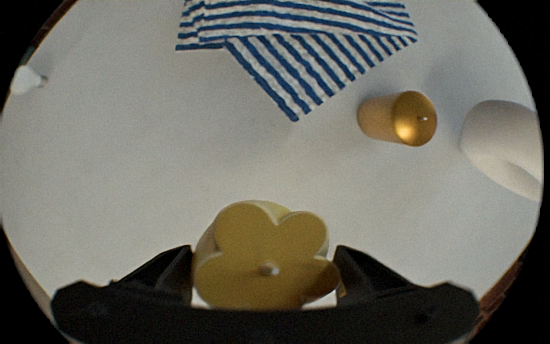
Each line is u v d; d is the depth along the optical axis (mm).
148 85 323
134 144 341
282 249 104
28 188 350
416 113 229
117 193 356
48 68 301
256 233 105
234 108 335
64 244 378
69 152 339
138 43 308
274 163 352
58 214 363
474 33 303
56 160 341
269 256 102
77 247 379
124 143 340
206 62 320
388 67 325
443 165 358
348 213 370
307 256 104
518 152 155
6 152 330
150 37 307
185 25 302
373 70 326
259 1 272
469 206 378
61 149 337
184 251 105
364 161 354
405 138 239
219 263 99
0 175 341
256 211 108
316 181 358
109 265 386
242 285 97
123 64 314
